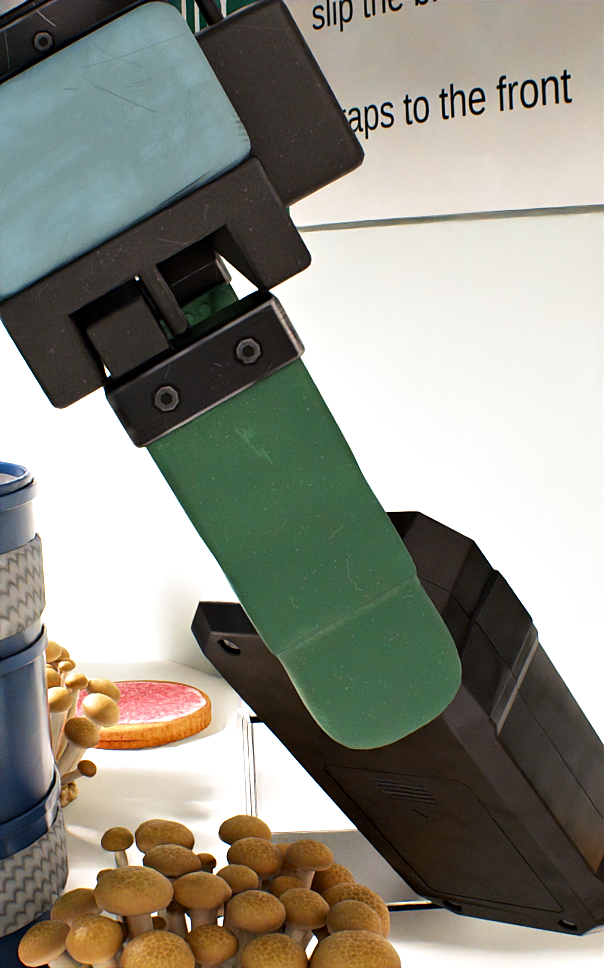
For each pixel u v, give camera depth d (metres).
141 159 0.214
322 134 0.250
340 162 0.252
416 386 0.645
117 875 0.359
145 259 0.219
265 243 0.222
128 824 0.575
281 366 0.225
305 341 0.703
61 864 0.455
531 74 0.564
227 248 0.243
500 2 0.572
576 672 0.588
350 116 0.653
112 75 0.210
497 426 0.609
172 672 0.809
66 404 0.223
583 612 0.582
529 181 0.573
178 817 0.583
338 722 0.248
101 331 0.219
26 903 0.430
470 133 0.595
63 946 0.367
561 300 0.573
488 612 0.272
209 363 0.222
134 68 0.210
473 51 0.588
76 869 0.529
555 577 0.592
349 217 0.661
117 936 0.345
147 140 0.213
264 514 0.232
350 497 0.235
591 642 0.580
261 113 0.247
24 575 0.430
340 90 0.656
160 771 0.641
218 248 0.267
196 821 0.578
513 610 0.279
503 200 0.585
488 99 0.585
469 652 0.267
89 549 0.893
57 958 0.370
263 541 0.234
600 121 0.540
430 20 0.605
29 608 0.433
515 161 0.577
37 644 0.439
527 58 0.565
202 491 0.229
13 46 0.221
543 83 0.560
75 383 0.222
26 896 0.430
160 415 0.223
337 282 0.679
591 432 0.568
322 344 0.693
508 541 0.611
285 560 0.235
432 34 0.605
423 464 0.647
